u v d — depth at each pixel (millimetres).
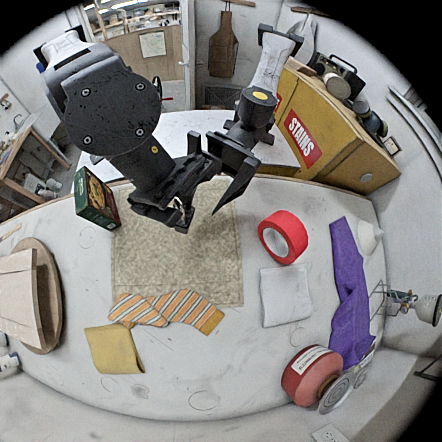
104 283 357
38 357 312
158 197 150
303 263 359
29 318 236
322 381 204
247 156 182
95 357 312
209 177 166
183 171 152
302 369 255
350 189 419
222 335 336
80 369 315
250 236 371
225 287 349
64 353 322
